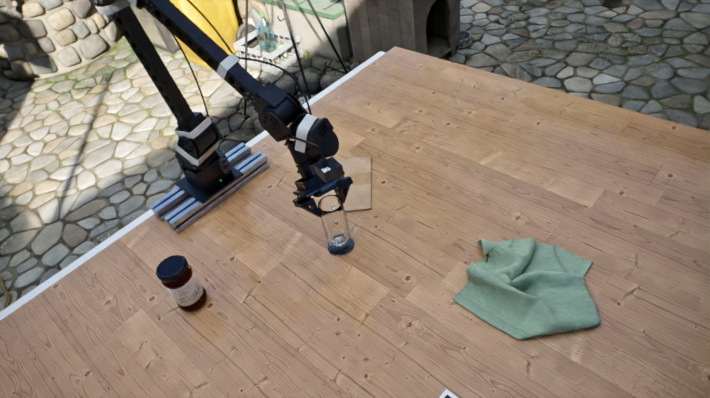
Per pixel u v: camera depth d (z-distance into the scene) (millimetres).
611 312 945
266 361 980
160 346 1043
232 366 983
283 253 1180
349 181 1066
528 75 3044
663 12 3339
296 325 1029
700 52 2950
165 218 1274
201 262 1199
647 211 1106
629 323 923
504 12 3695
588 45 3187
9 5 3561
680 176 1166
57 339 1097
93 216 2700
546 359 898
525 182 1228
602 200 1149
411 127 1463
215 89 3514
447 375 904
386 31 3051
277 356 984
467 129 1416
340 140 1470
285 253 1179
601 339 909
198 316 1084
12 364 1067
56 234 2632
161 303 1126
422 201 1235
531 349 915
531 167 1264
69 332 1106
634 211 1112
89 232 2609
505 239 1109
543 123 1384
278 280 1123
